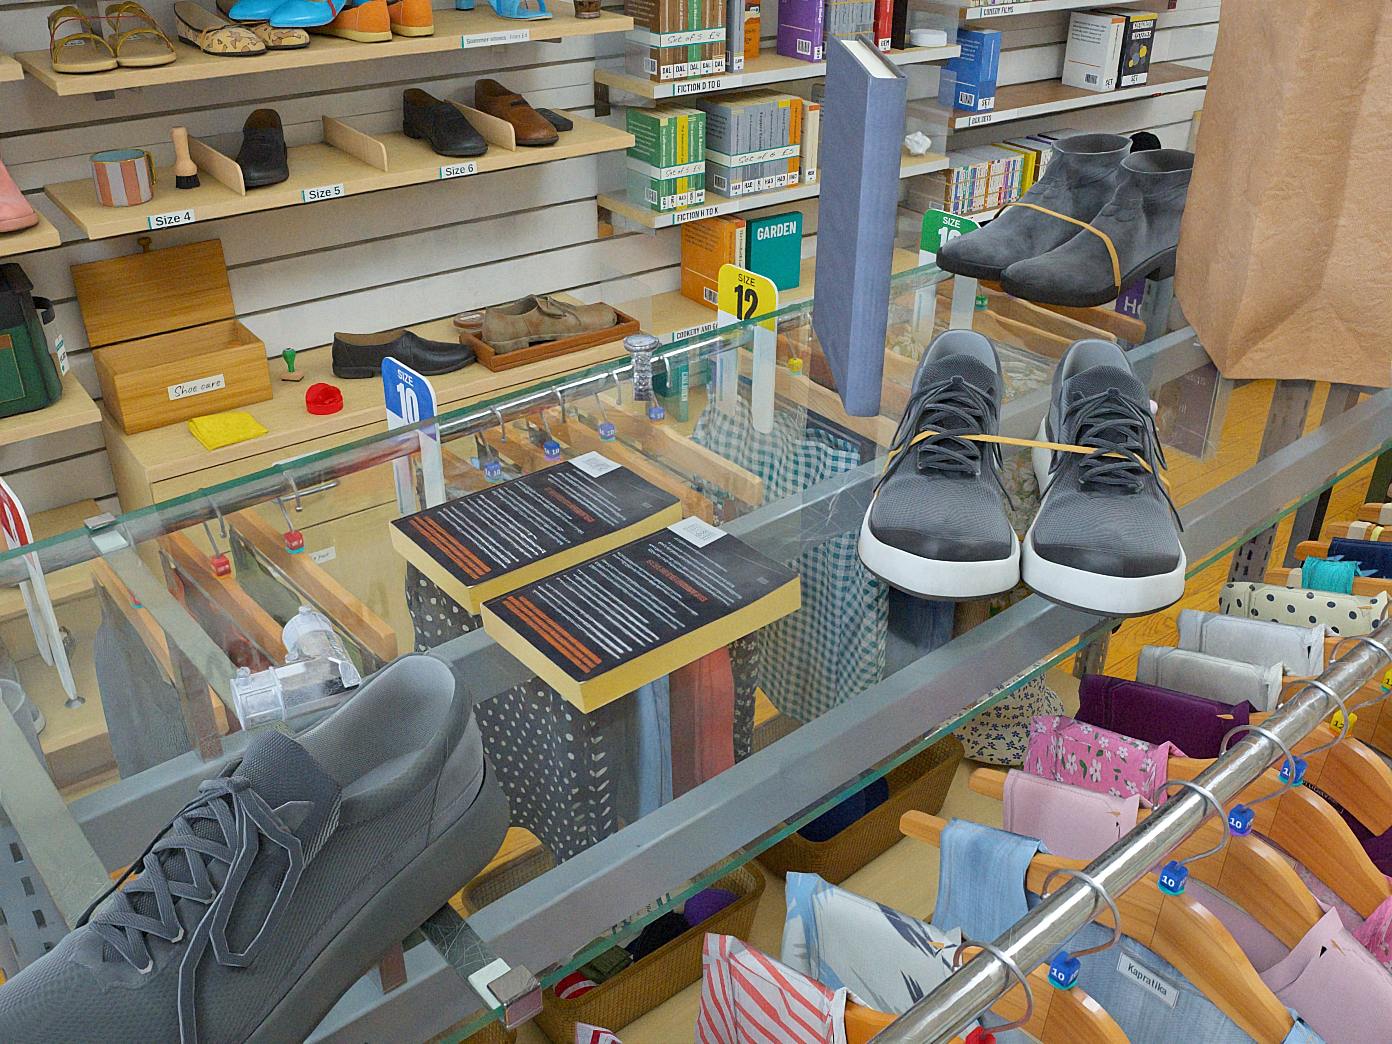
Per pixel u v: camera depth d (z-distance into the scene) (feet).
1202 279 4.220
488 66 8.502
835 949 3.049
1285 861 2.836
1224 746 2.845
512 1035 5.173
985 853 3.114
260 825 1.776
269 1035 1.759
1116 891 2.395
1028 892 3.122
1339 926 2.761
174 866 1.782
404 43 7.090
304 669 2.431
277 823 1.784
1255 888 2.883
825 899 3.001
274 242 8.112
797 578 2.787
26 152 7.039
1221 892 3.006
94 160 6.667
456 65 8.364
